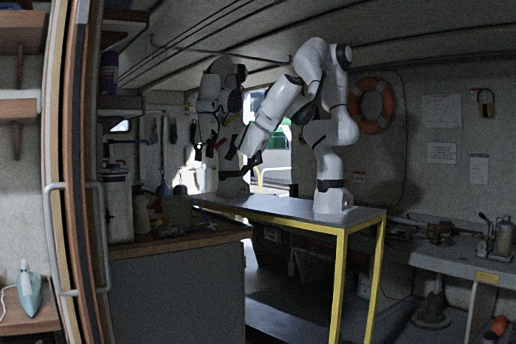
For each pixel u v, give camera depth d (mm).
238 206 1630
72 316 720
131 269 1057
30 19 839
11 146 1144
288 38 2242
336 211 1436
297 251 2839
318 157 1466
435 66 2389
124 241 1076
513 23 1377
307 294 2855
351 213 1441
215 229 1320
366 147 3030
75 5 593
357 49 2332
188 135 4730
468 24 1575
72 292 679
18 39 935
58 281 660
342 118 1400
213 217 1544
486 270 1534
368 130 2901
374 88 2819
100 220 715
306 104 1190
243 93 4543
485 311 1870
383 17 1701
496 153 2039
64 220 769
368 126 2894
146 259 1086
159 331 1122
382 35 2029
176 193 4500
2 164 1126
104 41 1040
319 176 1470
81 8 598
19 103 857
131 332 1062
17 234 1175
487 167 2104
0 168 1121
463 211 2282
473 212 2212
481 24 1528
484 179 2128
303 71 1301
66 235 758
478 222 2176
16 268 1172
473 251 1889
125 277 1046
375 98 2906
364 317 2372
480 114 2067
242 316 1329
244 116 4567
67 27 710
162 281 1122
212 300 1240
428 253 1946
